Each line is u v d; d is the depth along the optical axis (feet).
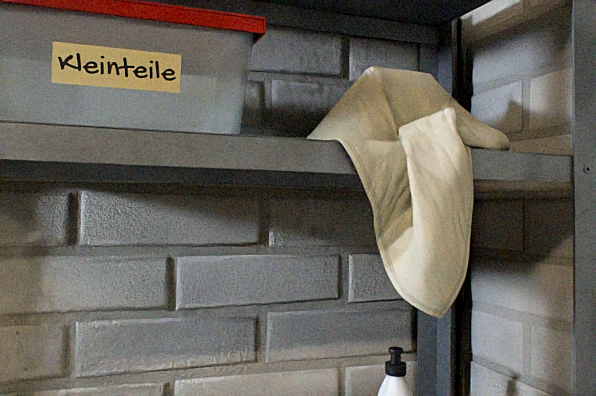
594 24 2.019
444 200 1.701
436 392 2.880
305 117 2.716
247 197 2.615
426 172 1.710
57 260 2.337
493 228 2.721
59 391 2.326
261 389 2.606
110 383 2.397
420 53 2.918
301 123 2.708
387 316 2.830
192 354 2.506
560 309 2.331
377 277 2.813
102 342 2.381
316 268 2.715
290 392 2.651
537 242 2.454
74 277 2.356
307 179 2.669
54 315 2.335
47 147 1.422
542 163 1.935
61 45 1.606
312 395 2.687
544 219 2.420
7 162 2.251
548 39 2.436
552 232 2.377
